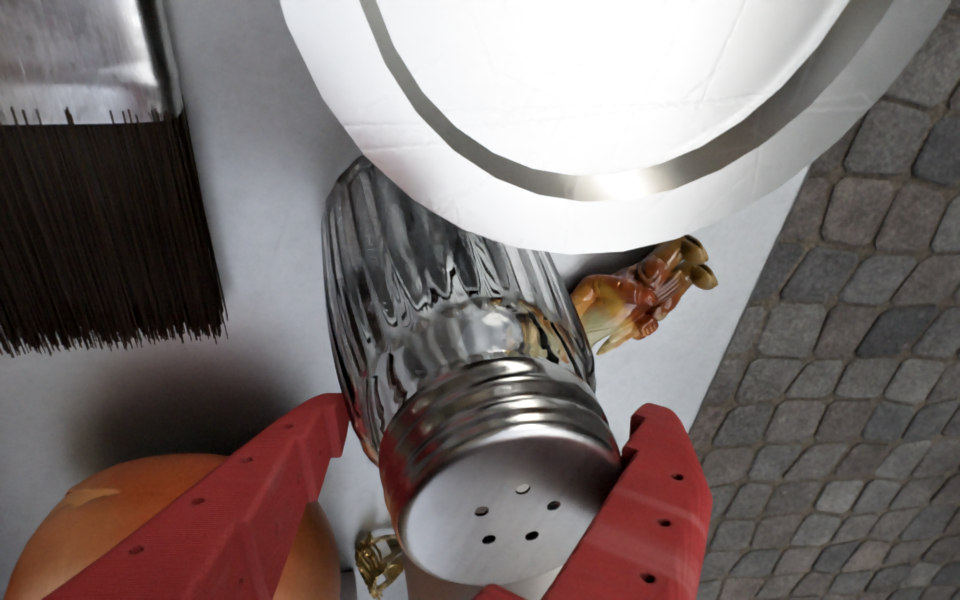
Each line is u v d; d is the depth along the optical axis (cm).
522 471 8.9
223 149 15.4
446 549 9.5
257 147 15.5
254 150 15.5
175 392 18.9
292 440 10.4
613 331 18.8
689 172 9.5
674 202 9.5
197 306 16.0
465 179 8.6
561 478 9.1
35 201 13.8
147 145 13.6
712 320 21.6
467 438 8.5
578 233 9.5
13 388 17.8
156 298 15.7
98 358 17.8
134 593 7.5
